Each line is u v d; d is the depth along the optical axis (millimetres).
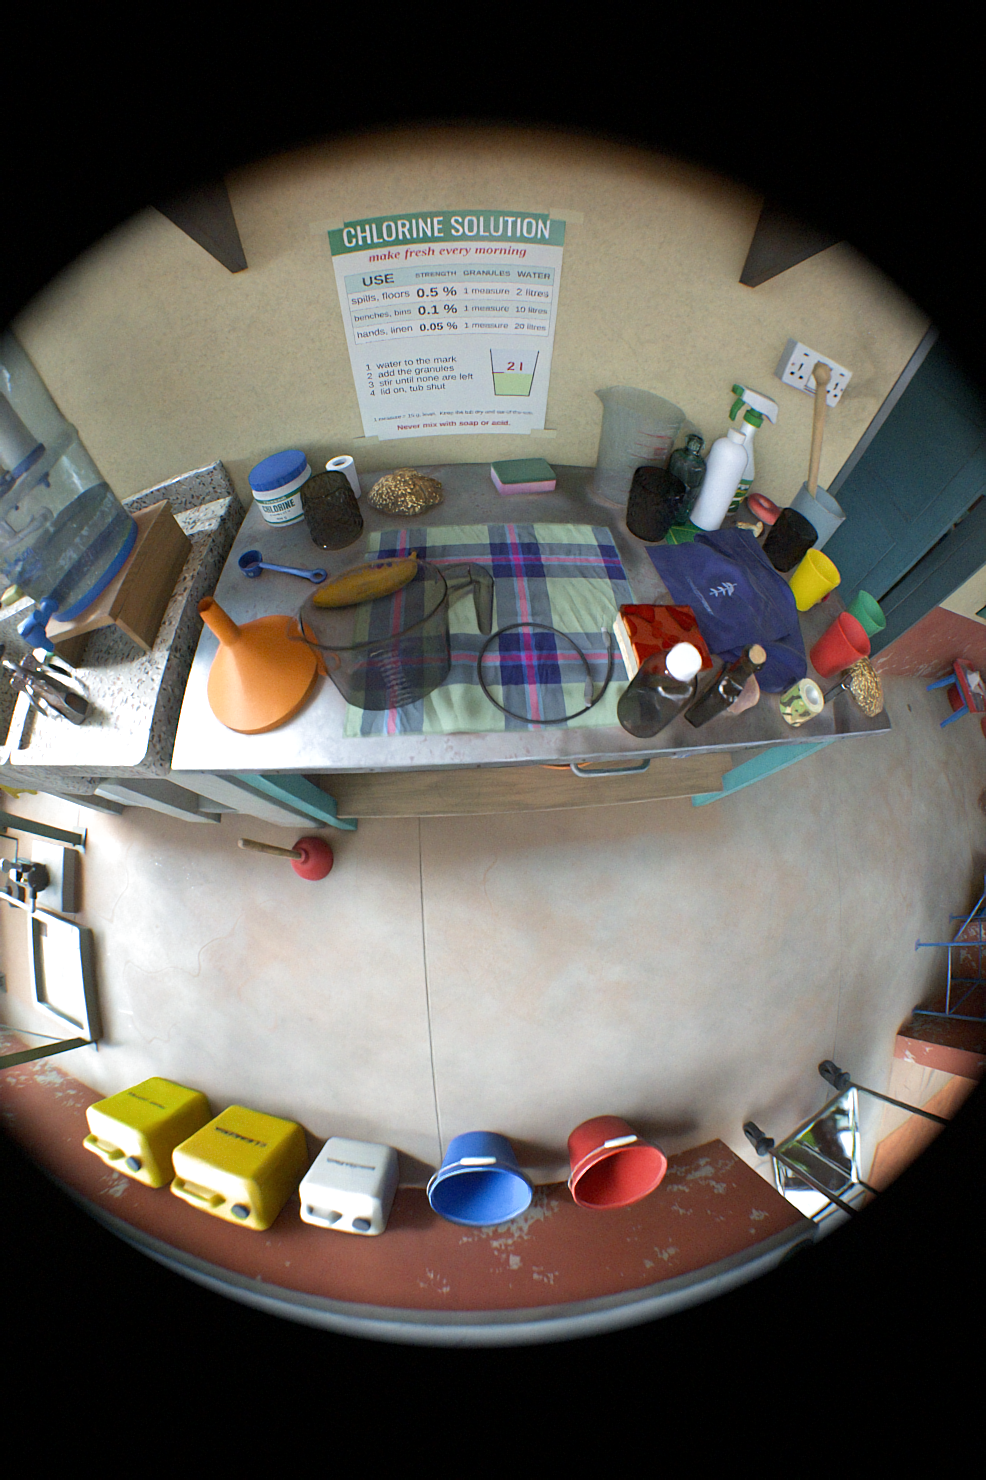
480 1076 905
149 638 495
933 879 984
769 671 479
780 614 499
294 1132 741
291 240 202
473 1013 986
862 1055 743
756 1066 831
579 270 276
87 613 396
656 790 1011
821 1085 734
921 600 865
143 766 432
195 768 438
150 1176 383
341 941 1060
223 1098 808
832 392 324
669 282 266
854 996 865
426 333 382
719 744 445
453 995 1007
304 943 1052
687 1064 875
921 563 818
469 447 603
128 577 424
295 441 541
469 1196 623
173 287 204
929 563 775
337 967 1030
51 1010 758
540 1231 490
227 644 391
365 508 587
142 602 467
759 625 482
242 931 1054
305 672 458
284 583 534
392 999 999
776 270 167
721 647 482
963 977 725
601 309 333
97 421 346
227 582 542
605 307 329
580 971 1025
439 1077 903
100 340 220
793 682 461
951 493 546
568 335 385
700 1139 737
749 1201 380
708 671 440
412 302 329
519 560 538
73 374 243
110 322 203
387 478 562
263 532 580
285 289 272
